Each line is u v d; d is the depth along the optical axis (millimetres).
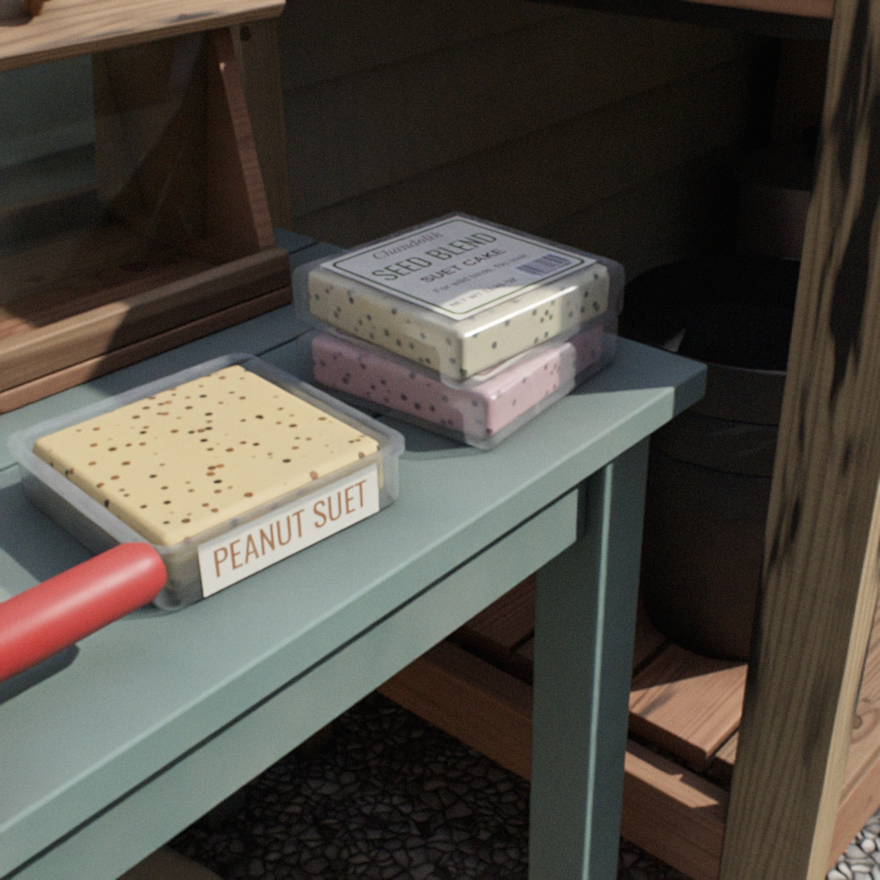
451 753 1271
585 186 1479
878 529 731
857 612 752
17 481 580
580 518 684
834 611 758
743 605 977
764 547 774
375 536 536
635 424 633
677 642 1038
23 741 431
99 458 536
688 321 1048
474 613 631
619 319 934
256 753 533
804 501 741
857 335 677
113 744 429
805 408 716
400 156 1219
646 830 957
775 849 870
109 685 455
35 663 425
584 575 708
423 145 1240
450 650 1073
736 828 888
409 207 1263
